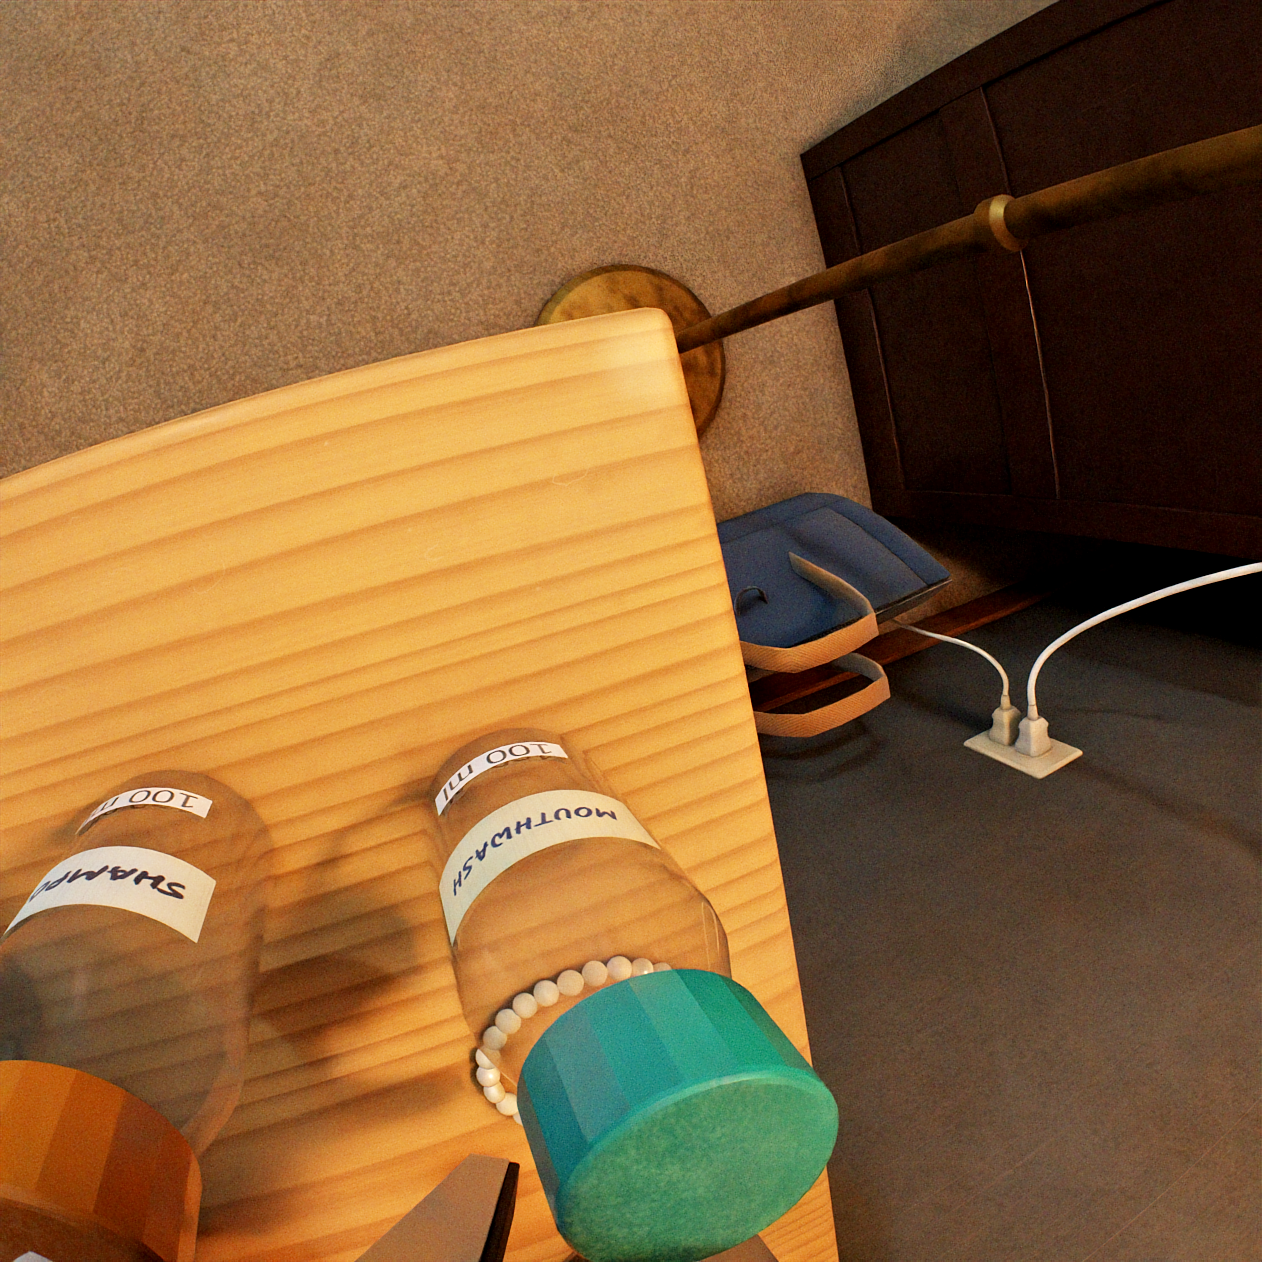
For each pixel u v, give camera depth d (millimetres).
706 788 187
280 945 158
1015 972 457
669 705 179
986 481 850
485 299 849
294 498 143
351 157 760
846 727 888
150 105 664
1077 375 672
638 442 164
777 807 754
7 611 126
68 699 133
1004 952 479
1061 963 450
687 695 180
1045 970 449
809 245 970
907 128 747
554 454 159
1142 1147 300
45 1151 52
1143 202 263
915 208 791
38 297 672
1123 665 845
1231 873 466
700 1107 67
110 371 721
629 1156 66
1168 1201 264
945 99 671
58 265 672
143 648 137
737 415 984
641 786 181
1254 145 200
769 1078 70
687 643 177
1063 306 657
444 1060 178
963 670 959
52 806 135
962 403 844
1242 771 574
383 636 154
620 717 175
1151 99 470
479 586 159
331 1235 178
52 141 632
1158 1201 267
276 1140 167
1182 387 563
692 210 907
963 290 775
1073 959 450
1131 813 578
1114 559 1204
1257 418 502
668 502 169
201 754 145
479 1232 88
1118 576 1151
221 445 136
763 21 878
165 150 684
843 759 815
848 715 667
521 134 817
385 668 155
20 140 617
